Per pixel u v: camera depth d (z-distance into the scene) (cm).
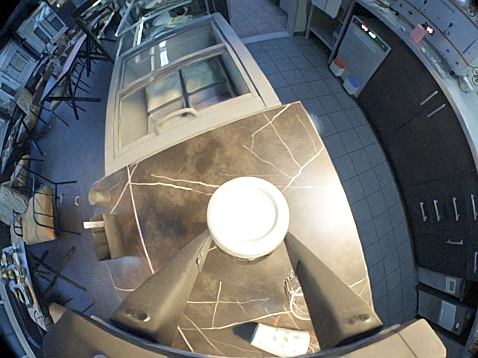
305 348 21.0
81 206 135.9
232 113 40.5
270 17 171.1
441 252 66.4
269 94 41.0
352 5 70.8
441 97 47.2
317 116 135.5
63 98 116.0
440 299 58.4
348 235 31.5
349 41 99.2
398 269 103.8
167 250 33.4
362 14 74.8
